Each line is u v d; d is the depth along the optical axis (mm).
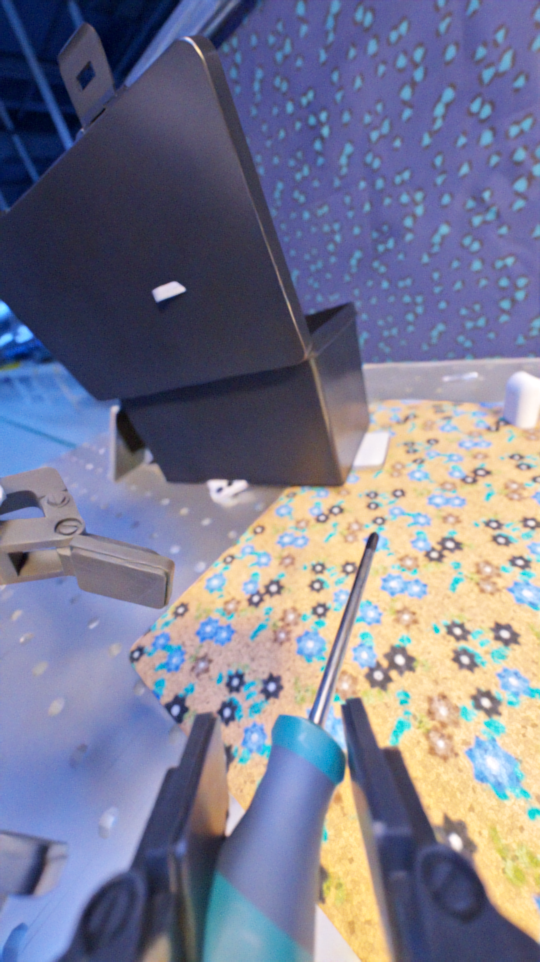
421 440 413
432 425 436
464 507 302
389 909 61
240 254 212
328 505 356
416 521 303
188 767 80
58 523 128
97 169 202
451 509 304
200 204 197
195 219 205
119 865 167
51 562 136
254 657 236
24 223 249
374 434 433
